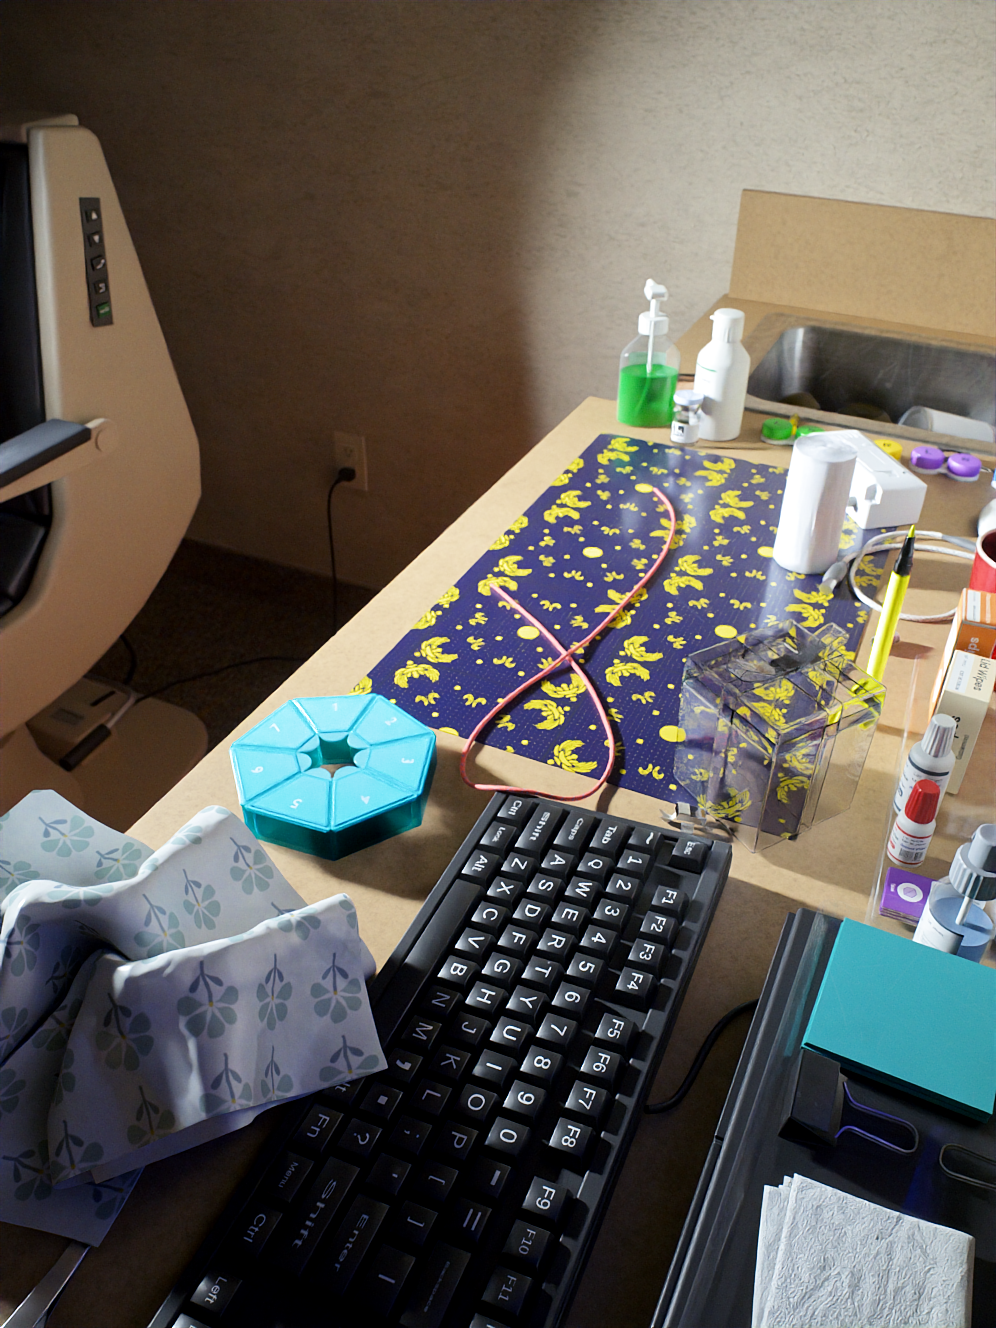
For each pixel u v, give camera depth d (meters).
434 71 1.646
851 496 0.925
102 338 1.456
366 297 1.919
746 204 1.536
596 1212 0.412
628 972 0.503
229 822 0.538
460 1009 0.499
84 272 1.401
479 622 0.794
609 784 0.652
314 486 2.216
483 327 1.851
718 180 1.555
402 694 0.722
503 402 1.915
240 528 2.377
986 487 0.992
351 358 2.005
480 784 0.651
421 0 1.596
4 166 1.330
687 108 1.519
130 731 2.018
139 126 1.929
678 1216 0.436
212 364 2.159
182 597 2.457
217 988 0.431
